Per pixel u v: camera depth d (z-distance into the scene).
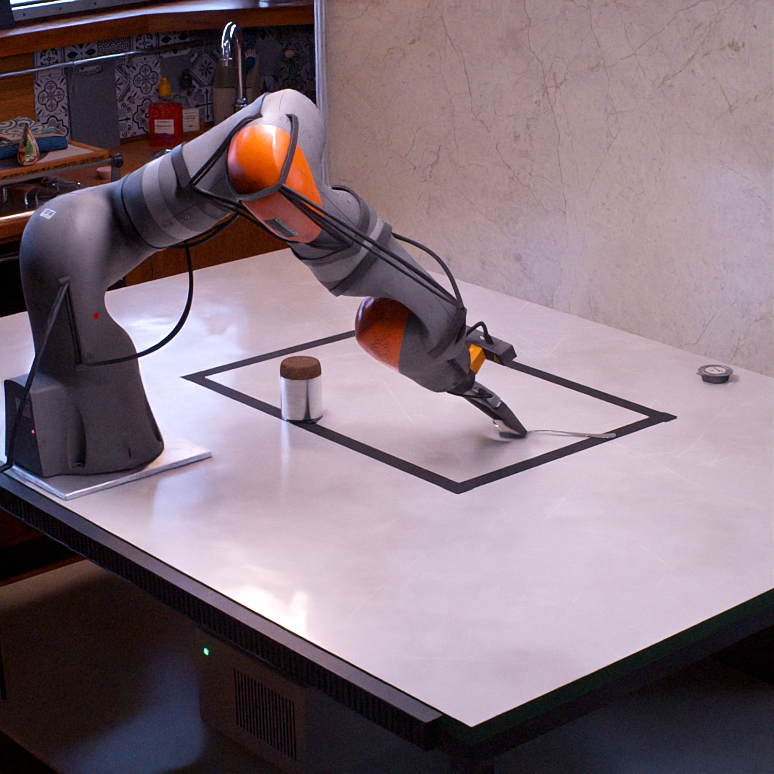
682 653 2.744
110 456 3.256
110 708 3.744
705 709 3.703
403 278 3.112
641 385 3.655
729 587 2.838
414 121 4.298
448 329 3.156
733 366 3.748
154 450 3.319
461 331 3.175
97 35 5.097
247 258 4.491
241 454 3.361
